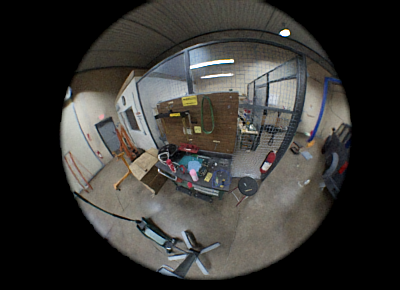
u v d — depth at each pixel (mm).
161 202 1008
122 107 1655
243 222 619
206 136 955
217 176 798
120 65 1312
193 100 760
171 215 800
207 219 775
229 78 3049
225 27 964
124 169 1610
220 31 1214
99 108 1145
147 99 1390
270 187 1036
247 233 417
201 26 967
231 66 2662
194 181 774
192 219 775
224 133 851
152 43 1230
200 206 1009
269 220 468
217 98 675
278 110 602
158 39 1162
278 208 575
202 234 525
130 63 1734
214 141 955
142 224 419
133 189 1096
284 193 763
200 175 844
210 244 355
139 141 2273
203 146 1064
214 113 767
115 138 2291
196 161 1048
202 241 408
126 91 1164
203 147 1074
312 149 1246
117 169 1517
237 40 335
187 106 820
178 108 870
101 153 1372
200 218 796
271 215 531
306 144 1641
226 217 772
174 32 1052
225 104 682
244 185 819
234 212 828
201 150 1119
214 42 411
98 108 1091
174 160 1101
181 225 653
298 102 432
